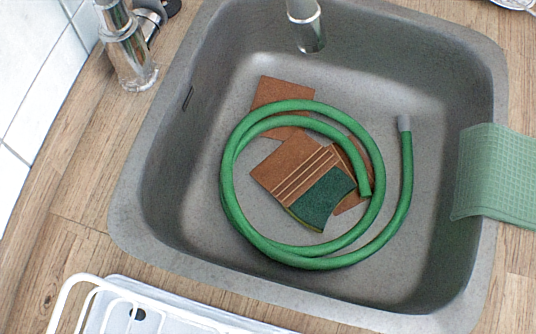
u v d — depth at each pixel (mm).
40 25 399
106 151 514
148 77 534
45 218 482
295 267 609
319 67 720
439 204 625
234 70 710
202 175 657
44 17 400
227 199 614
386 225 634
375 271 608
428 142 680
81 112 505
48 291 450
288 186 626
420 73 668
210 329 413
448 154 653
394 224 617
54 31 426
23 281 453
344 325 441
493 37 584
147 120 527
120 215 483
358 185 642
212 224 633
